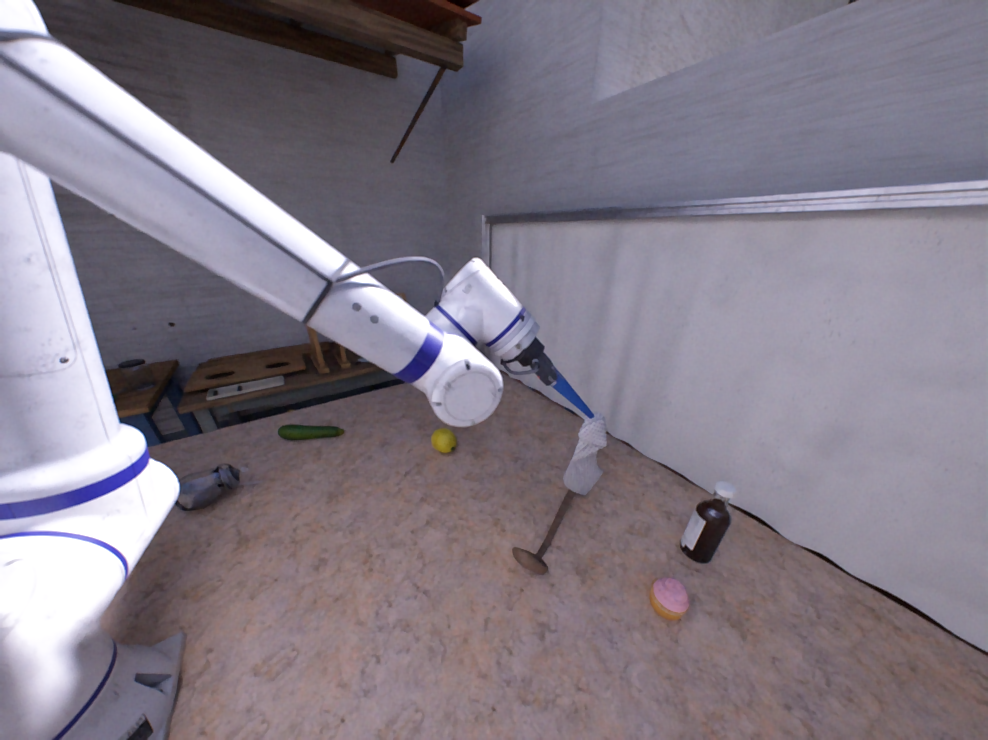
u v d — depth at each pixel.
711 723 0.427
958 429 0.475
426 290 2.430
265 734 0.413
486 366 0.380
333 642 0.506
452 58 1.264
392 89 1.834
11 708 0.292
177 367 1.757
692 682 0.466
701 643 0.511
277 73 1.552
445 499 0.781
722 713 0.436
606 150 1.185
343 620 0.535
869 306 0.520
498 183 1.739
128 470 0.429
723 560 0.642
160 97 1.380
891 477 0.547
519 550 0.571
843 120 0.713
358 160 1.871
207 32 1.386
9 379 0.325
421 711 0.434
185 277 1.641
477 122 1.760
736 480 0.753
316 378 1.629
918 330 0.482
